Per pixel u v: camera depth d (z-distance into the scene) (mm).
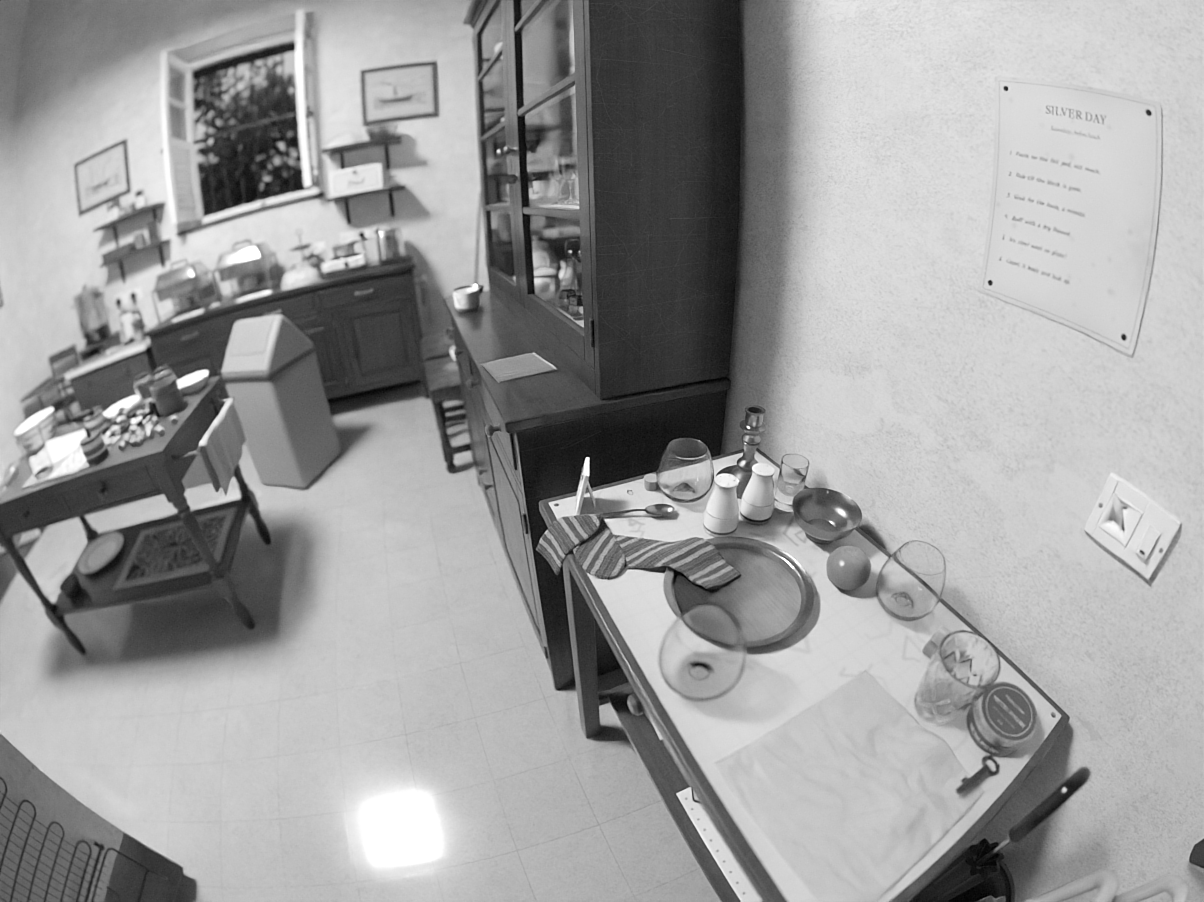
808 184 664
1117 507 318
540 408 876
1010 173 359
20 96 954
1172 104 137
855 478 732
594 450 946
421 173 2776
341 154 2498
